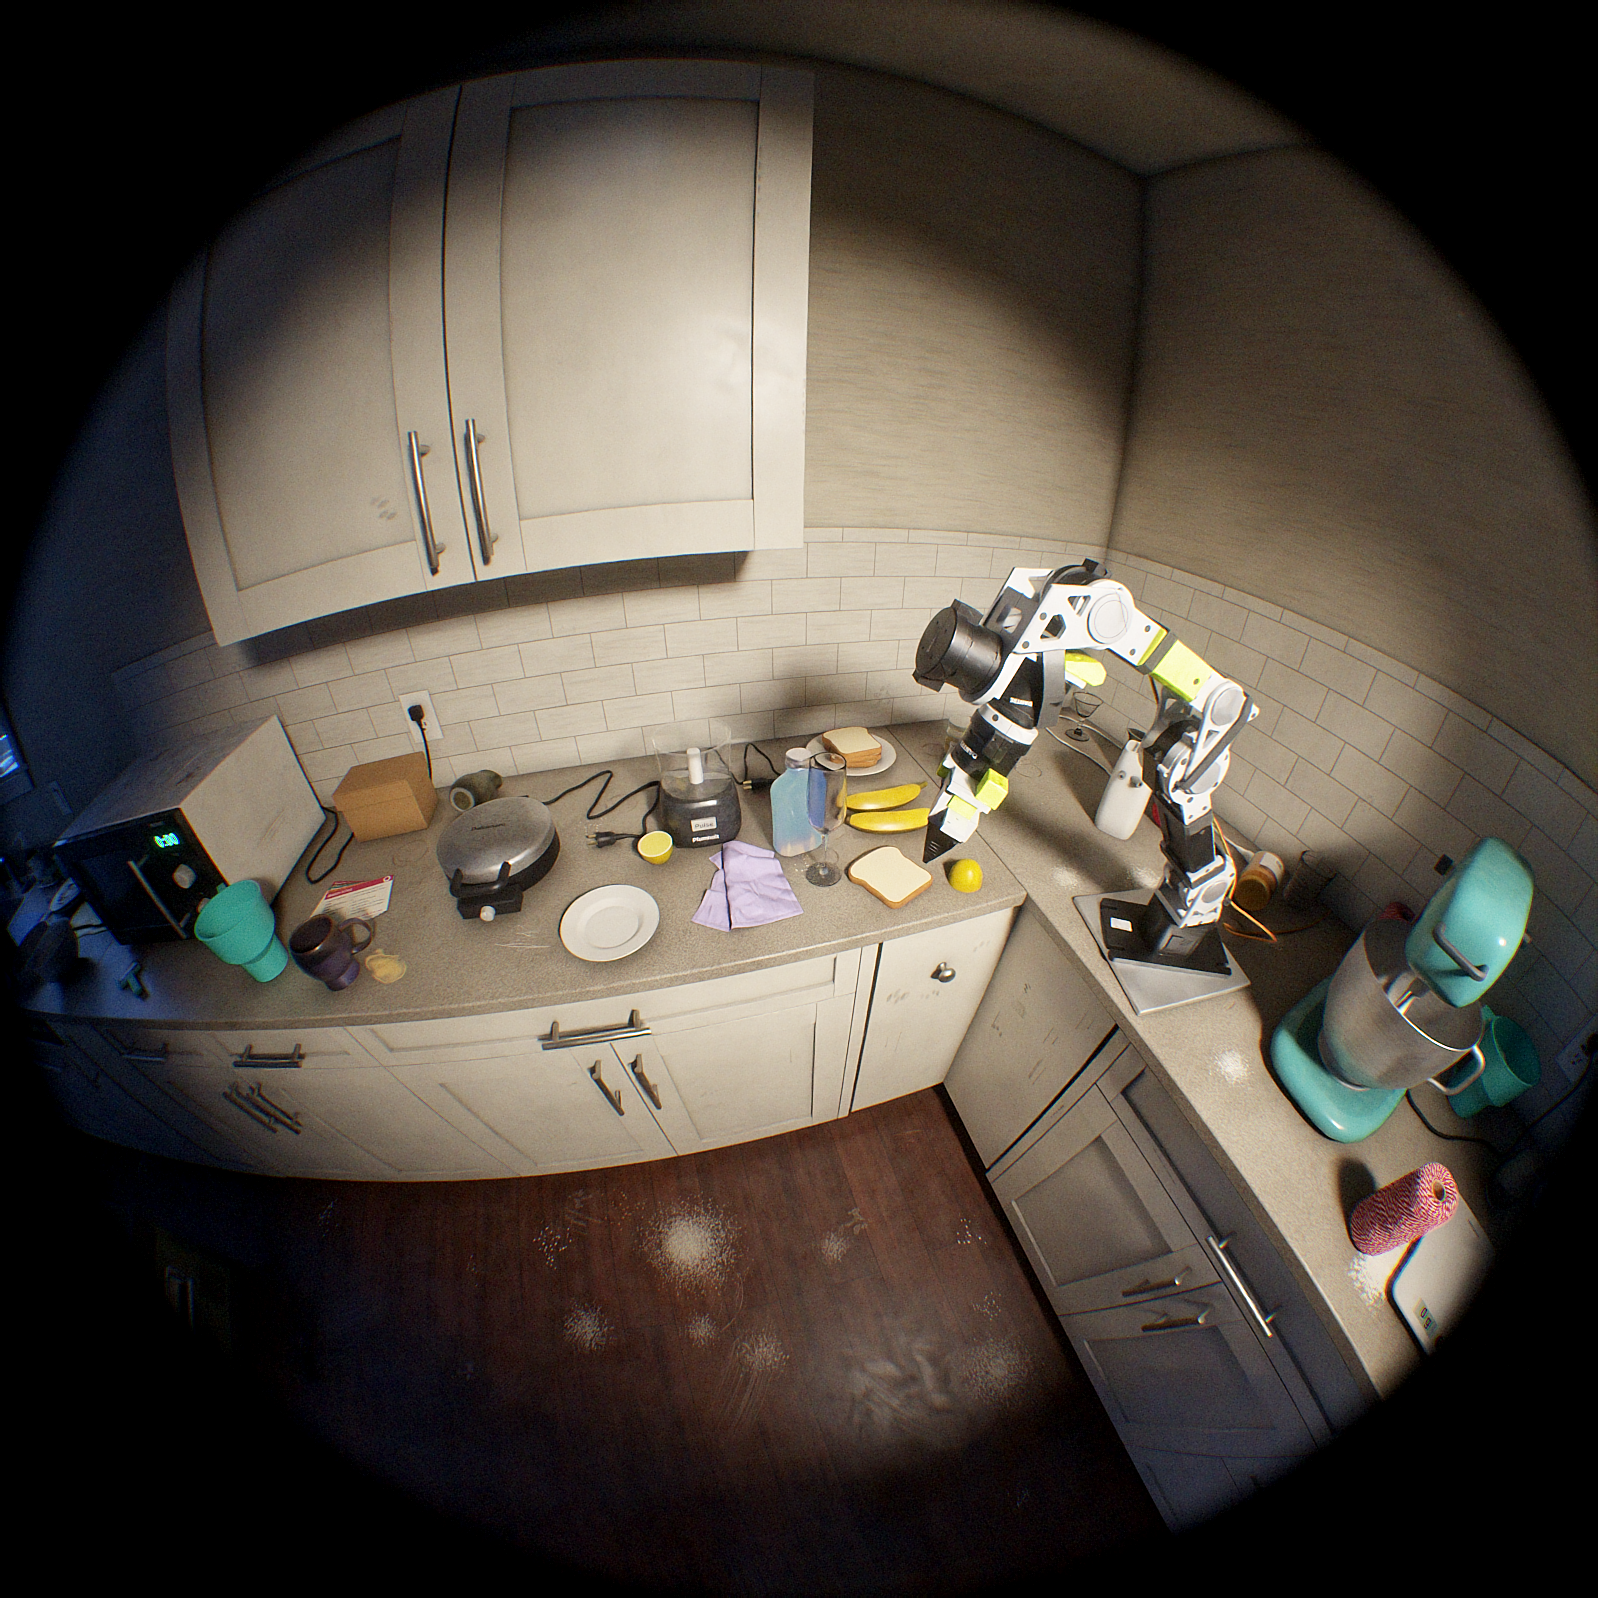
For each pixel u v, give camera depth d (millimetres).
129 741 616
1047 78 344
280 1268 623
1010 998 926
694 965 674
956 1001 1001
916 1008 963
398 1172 874
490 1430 500
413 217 272
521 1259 886
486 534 505
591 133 282
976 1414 637
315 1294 614
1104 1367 594
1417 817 552
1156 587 1049
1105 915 727
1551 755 306
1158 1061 542
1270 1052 505
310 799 827
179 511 477
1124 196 619
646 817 939
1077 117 440
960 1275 931
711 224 402
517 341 424
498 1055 698
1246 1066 510
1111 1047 660
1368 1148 367
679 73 245
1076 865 857
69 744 507
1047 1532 339
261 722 694
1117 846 901
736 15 240
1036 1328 796
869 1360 768
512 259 360
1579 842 257
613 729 1075
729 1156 1197
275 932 620
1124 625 361
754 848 870
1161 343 799
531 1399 597
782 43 327
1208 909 599
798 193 393
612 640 969
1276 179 328
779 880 816
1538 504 232
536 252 365
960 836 403
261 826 662
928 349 805
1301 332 500
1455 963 282
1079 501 1079
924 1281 925
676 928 727
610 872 818
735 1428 621
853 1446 592
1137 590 1106
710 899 772
